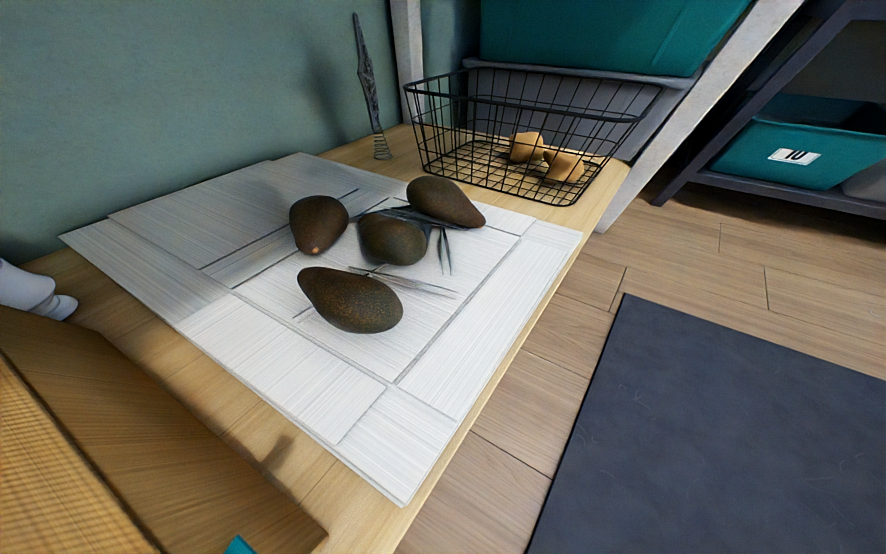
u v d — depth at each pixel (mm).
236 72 424
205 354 263
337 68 543
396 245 266
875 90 703
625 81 452
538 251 331
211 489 152
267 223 369
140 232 354
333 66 535
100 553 101
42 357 180
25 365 162
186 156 433
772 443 378
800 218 775
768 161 635
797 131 574
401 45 589
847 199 611
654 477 350
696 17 514
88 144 348
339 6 486
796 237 713
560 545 306
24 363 163
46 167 333
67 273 338
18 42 277
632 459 364
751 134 613
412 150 615
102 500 112
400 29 565
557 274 313
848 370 453
